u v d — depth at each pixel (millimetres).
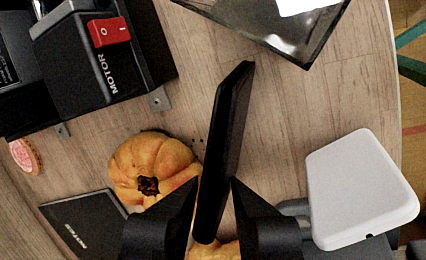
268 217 113
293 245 94
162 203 127
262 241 94
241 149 221
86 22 116
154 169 211
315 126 195
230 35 182
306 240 226
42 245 401
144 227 97
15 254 347
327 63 172
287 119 199
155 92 216
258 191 236
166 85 214
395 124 175
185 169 219
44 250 402
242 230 137
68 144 283
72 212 327
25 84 151
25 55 153
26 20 155
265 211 120
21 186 371
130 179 227
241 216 132
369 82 169
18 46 148
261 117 204
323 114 189
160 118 230
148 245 94
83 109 134
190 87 209
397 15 787
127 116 239
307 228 213
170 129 232
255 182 232
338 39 163
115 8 140
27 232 380
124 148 220
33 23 161
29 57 156
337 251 200
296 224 98
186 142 233
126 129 246
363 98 175
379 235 196
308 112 191
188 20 185
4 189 359
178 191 142
